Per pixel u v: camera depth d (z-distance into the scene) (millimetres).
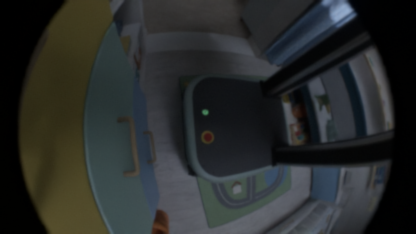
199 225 658
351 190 487
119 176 195
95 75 130
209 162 472
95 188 106
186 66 803
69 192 52
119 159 215
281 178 856
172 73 771
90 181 102
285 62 870
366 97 366
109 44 155
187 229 635
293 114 985
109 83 188
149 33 775
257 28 861
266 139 553
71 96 77
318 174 861
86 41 79
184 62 805
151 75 734
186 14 904
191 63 816
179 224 630
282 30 597
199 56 842
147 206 312
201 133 482
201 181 708
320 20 265
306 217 618
